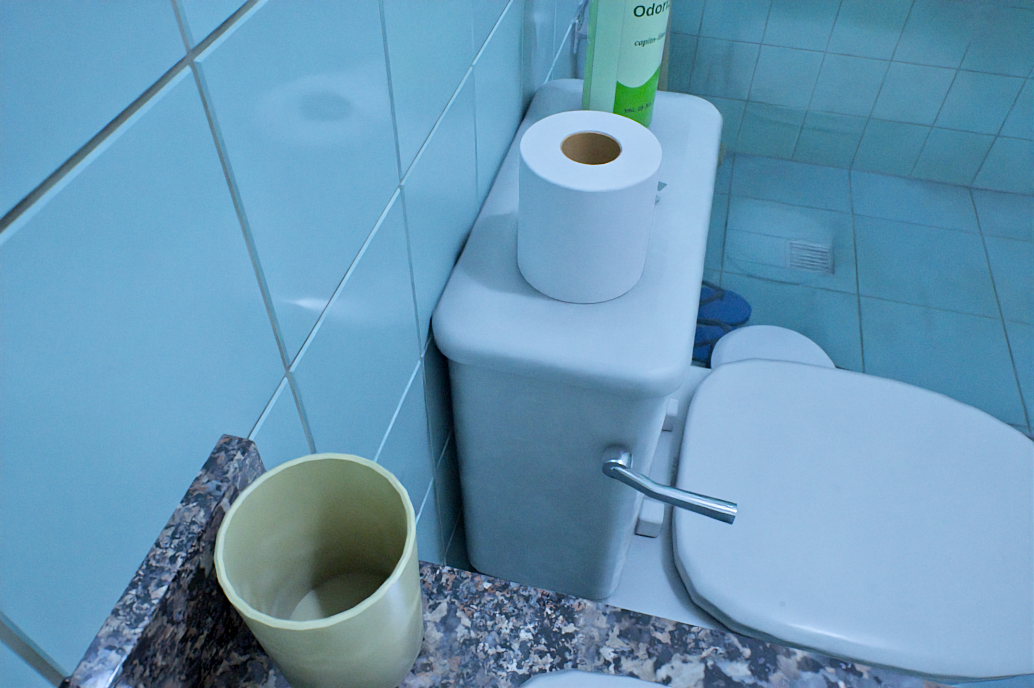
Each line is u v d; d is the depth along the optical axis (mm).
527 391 573
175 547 273
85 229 213
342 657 261
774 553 797
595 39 652
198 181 260
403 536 294
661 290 576
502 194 654
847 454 882
